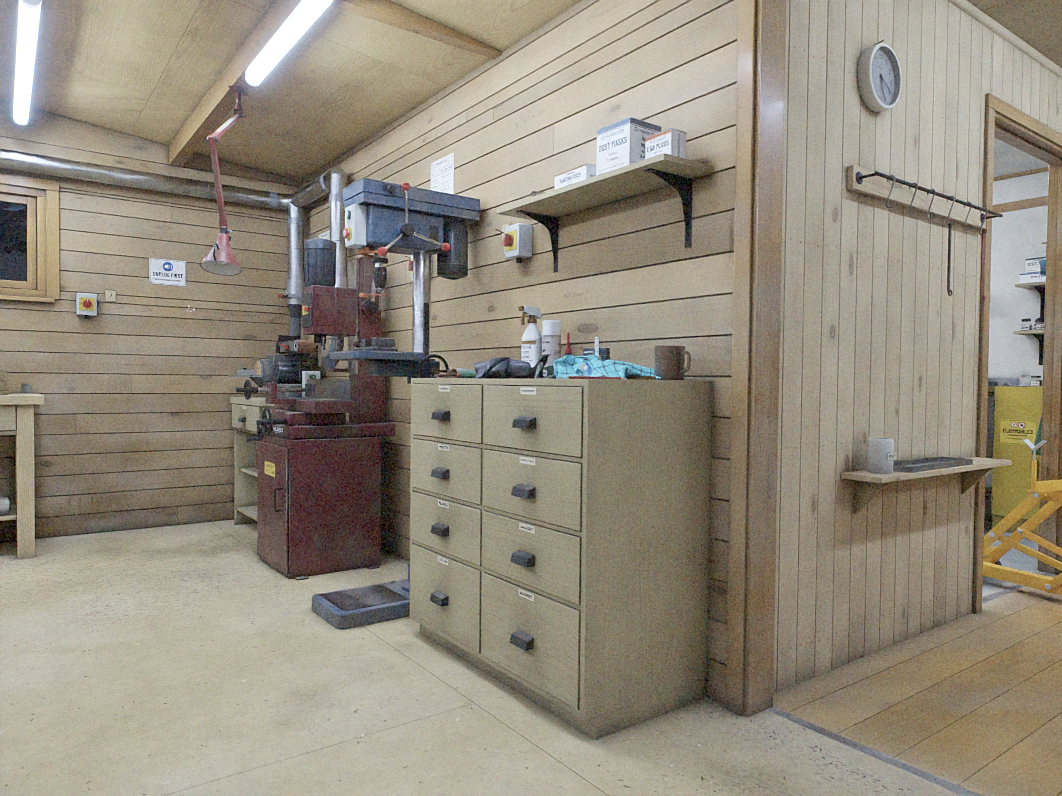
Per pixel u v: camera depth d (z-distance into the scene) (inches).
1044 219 183.00
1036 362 184.59
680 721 75.15
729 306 78.16
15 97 134.13
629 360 90.61
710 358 80.29
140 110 150.22
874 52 88.23
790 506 83.21
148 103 146.18
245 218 180.54
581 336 98.06
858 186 88.35
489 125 116.50
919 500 101.30
